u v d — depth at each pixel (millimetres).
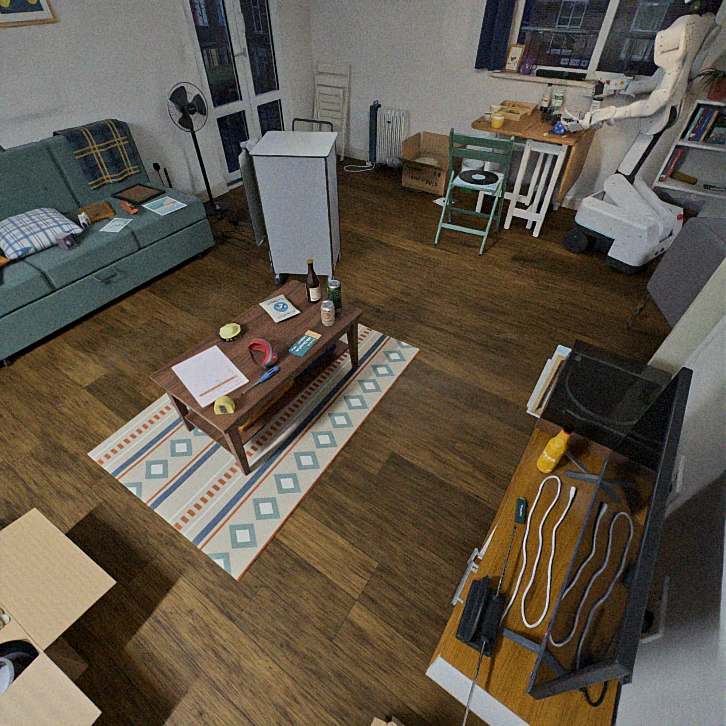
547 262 3034
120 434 1952
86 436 1954
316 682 1282
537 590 1062
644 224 2654
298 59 4093
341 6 3770
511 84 3380
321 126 4669
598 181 3442
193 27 3179
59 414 2050
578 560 998
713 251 1800
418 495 1726
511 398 2101
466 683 973
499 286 2817
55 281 2304
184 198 2869
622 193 2792
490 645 956
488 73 3426
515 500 1238
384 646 1348
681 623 827
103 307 2682
